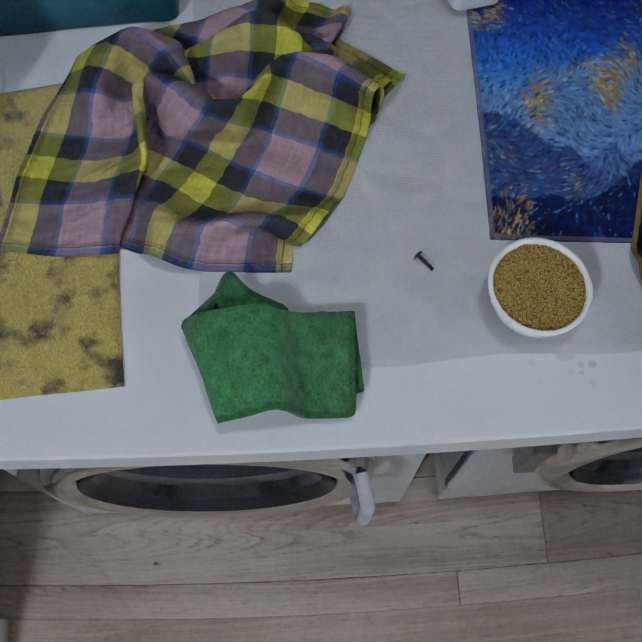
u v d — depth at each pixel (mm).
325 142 647
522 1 718
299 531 1416
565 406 559
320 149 645
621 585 1366
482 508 1430
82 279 601
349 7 708
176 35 699
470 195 631
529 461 1001
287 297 595
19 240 615
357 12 715
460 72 684
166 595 1369
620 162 642
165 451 548
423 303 592
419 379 569
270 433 553
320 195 628
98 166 639
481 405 560
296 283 600
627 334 580
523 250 573
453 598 1364
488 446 568
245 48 654
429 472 1459
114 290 597
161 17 706
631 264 605
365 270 604
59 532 1414
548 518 1420
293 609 1359
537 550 1397
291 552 1401
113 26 713
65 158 646
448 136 655
